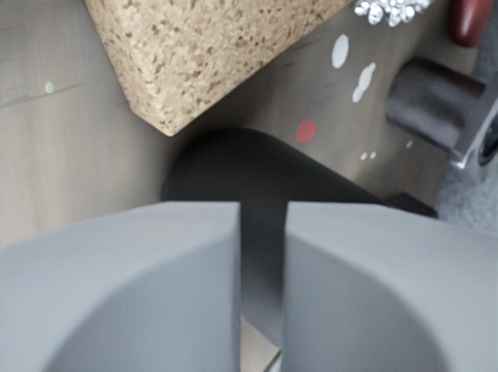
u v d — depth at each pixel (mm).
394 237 61
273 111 299
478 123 327
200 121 265
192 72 208
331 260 55
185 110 214
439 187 521
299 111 314
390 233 63
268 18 221
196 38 201
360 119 364
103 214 250
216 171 239
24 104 198
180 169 251
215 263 61
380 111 377
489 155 362
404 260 50
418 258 51
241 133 255
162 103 205
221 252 62
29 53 190
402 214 77
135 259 50
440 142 358
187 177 245
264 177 231
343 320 53
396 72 368
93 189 239
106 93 221
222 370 67
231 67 220
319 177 230
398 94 368
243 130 259
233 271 67
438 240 59
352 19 309
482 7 359
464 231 65
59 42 196
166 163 263
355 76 337
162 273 51
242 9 210
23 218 221
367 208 82
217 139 252
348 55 322
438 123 351
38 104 202
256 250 217
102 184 242
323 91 321
